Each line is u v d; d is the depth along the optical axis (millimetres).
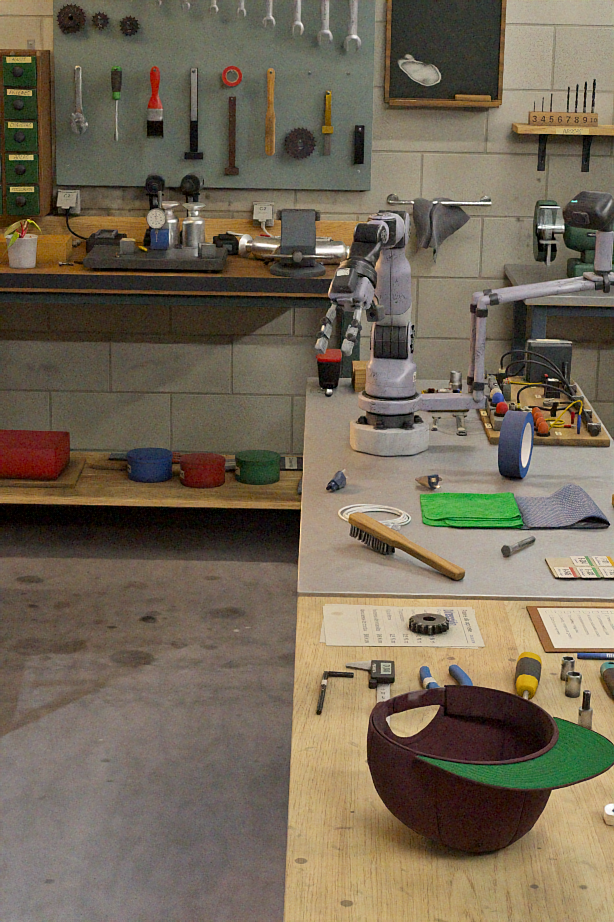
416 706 1806
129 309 5513
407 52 5266
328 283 4823
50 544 5315
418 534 2698
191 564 5155
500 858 1693
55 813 3590
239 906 3239
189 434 5624
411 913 1589
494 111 5326
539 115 5225
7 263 4988
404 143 5357
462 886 1638
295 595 4908
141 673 4331
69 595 4875
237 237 5425
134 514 5632
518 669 2105
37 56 5107
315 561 2563
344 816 1774
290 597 4891
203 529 5489
